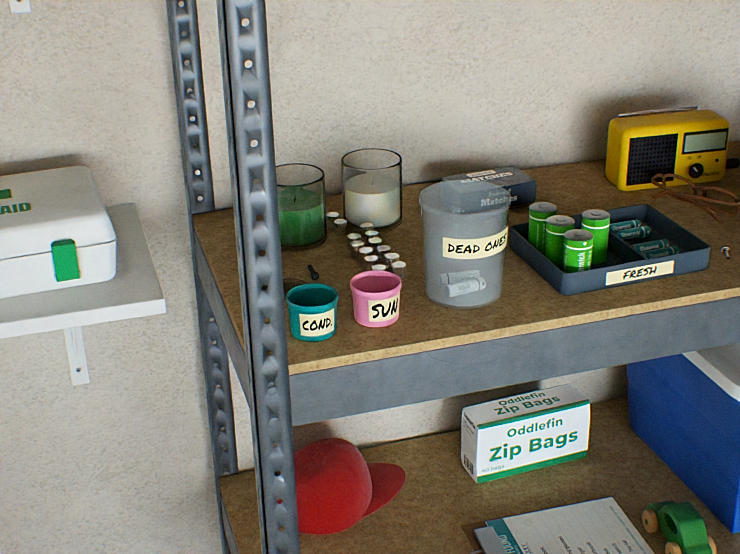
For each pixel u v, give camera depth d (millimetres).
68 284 1265
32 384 1570
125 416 1636
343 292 1303
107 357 1587
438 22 1522
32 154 1432
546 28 1575
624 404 1882
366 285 1253
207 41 1438
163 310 1249
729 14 1654
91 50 1399
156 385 1630
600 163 1667
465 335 1208
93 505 1685
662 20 1625
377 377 1194
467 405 1819
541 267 1321
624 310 1259
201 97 1460
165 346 1607
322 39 1483
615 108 1664
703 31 1653
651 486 1679
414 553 1553
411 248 1409
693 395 1583
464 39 1544
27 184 1334
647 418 1744
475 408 1691
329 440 1648
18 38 1367
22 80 1390
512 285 1311
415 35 1520
